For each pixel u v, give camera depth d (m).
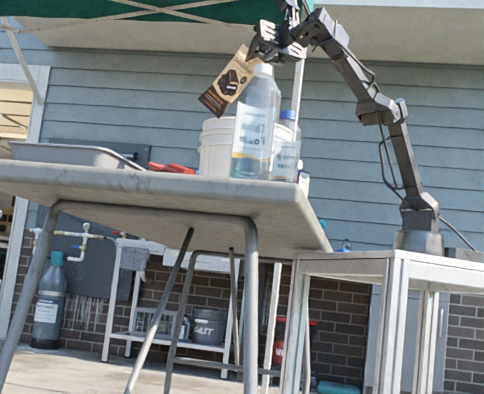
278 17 3.273
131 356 4.997
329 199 4.926
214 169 2.044
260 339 4.844
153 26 4.861
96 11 3.468
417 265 1.424
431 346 1.950
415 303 4.151
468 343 4.584
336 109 5.020
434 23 4.273
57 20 4.960
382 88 4.984
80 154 1.194
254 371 1.171
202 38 4.981
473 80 4.868
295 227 1.334
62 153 1.202
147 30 4.950
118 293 5.072
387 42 4.658
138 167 1.322
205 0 3.362
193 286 4.997
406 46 4.689
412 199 1.705
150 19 3.407
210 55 5.269
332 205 4.912
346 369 4.703
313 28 1.439
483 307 4.603
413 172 1.674
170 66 5.319
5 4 3.573
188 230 1.580
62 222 5.247
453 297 4.649
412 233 1.670
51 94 5.472
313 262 1.733
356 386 4.512
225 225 1.452
